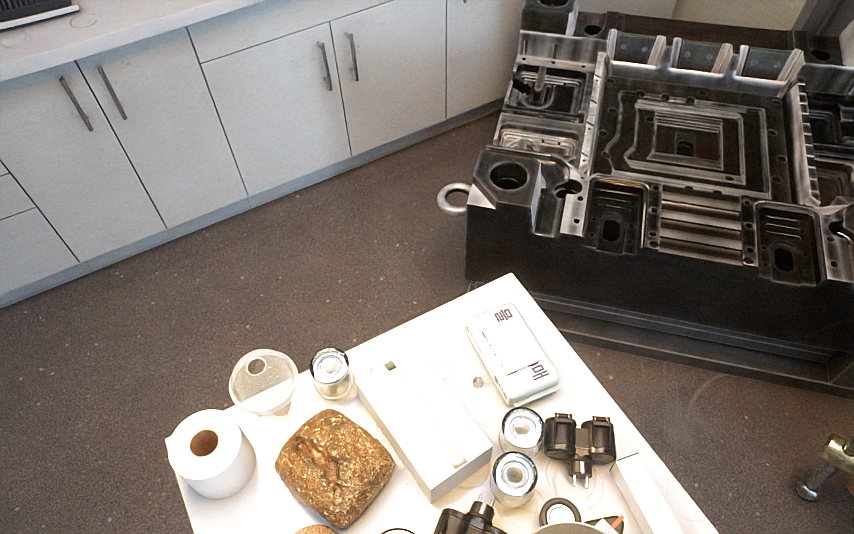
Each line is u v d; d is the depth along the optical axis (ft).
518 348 3.631
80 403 6.362
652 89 6.880
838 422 6.000
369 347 3.856
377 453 3.254
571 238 5.314
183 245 7.520
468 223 5.497
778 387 6.220
